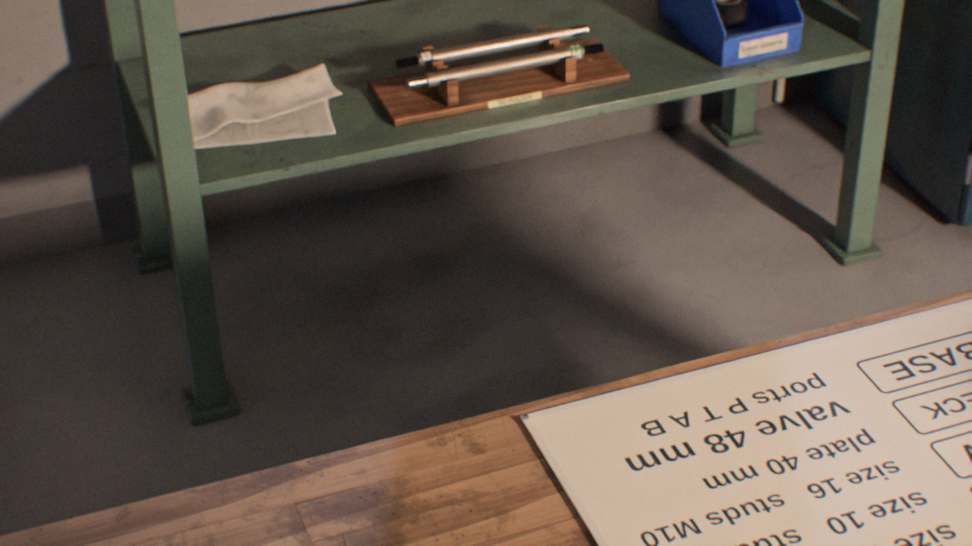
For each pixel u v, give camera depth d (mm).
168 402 2650
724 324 2808
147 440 2573
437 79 2547
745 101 3266
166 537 1164
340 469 1222
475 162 3238
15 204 2924
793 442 1238
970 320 1362
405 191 3175
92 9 2784
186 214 2412
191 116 2555
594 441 1242
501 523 1172
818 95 3399
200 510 1187
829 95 3356
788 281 2911
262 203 3108
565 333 2792
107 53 2836
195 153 2476
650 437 1245
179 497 1199
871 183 2883
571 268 2952
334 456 1234
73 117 2876
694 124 3378
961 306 1379
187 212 2410
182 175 2375
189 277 2471
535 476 1213
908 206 3110
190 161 2367
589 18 2840
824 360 1320
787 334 2782
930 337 1344
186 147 2353
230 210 3091
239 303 2875
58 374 2714
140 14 2221
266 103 2586
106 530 1170
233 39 2790
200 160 2459
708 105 3374
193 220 2421
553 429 1254
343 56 2733
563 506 1186
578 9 2870
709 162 3252
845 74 3277
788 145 3303
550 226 3067
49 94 2837
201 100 2566
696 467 1216
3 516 2432
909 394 1283
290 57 2732
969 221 2997
